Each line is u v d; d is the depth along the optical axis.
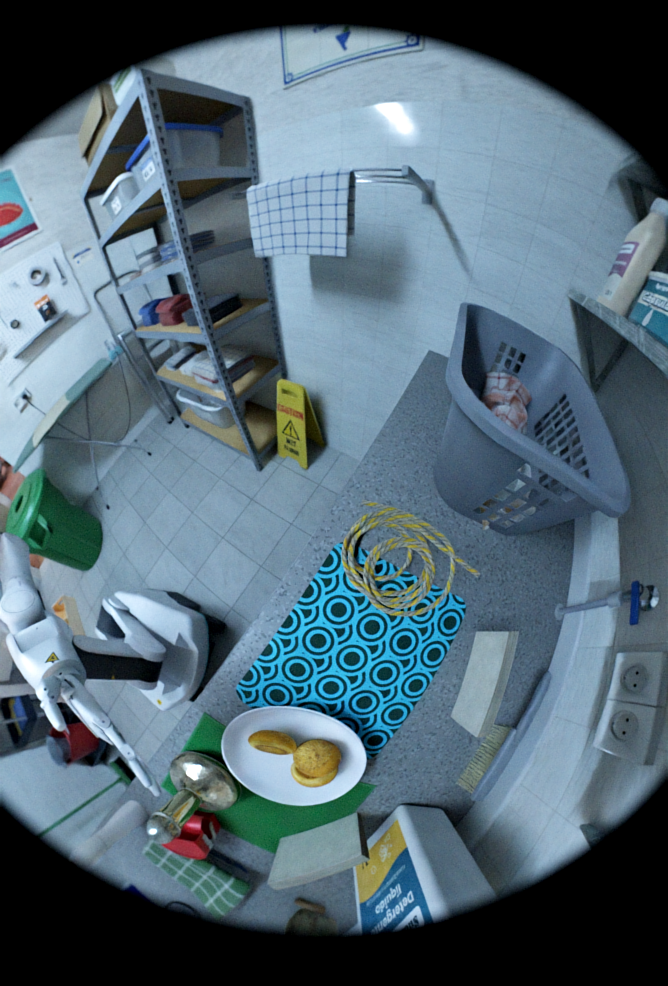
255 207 0.362
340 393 1.230
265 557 1.303
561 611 0.288
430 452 0.524
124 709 0.688
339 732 0.234
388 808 0.131
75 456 1.290
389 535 0.432
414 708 0.262
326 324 0.922
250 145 0.227
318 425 1.558
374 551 0.407
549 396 0.455
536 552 0.382
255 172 0.341
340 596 0.378
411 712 0.258
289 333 1.062
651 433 0.164
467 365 0.590
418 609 0.357
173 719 0.734
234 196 0.336
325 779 0.155
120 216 0.298
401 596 0.371
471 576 0.379
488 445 0.256
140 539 1.348
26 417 0.745
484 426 0.222
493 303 0.482
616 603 0.151
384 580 0.384
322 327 0.945
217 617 1.121
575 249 0.168
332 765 0.172
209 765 0.164
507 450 0.236
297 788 0.163
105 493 1.547
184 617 0.790
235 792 0.135
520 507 0.305
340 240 0.404
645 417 0.182
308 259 0.676
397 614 0.348
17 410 0.643
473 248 0.372
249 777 0.167
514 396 0.493
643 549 0.147
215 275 0.898
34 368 0.671
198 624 0.835
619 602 0.147
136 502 1.496
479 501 0.364
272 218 0.390
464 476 0.343
